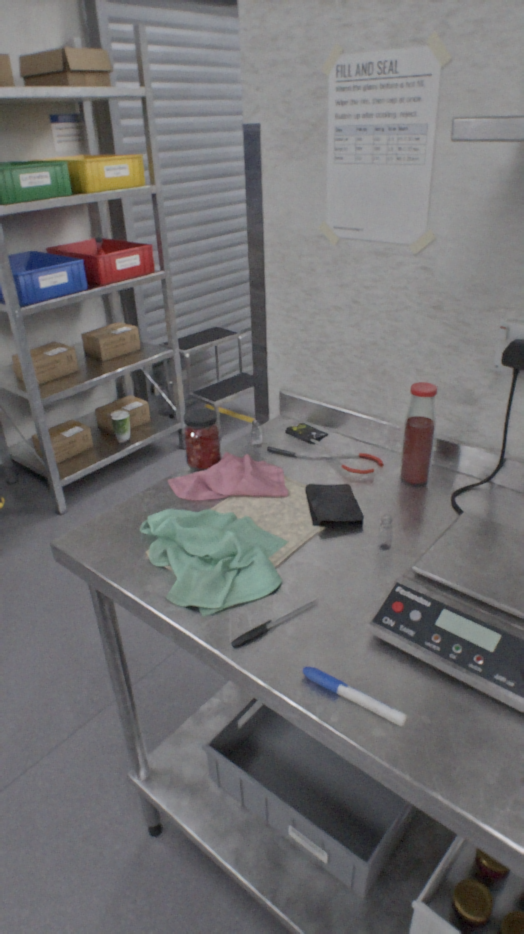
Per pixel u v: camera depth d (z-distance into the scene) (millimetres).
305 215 1183
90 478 2970
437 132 960
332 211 1140
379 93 992
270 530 1013
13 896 1350
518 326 970
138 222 3049
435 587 810
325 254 1190
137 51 2317
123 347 2860
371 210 1088
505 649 717
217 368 3652
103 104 2705
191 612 856
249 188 1241
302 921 1085
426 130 968
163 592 895
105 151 2822
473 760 644
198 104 3118
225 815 1262
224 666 789
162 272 2721
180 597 874
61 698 1830
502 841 572
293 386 1389
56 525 2630
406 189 1030
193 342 3288
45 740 1704
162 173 3071
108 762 1639
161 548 976
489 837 582
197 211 3320
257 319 1375
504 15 835
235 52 3198
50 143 2646
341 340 1250
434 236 1032
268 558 919
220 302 3646
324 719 696
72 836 1466
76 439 2814
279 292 1304
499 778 624
